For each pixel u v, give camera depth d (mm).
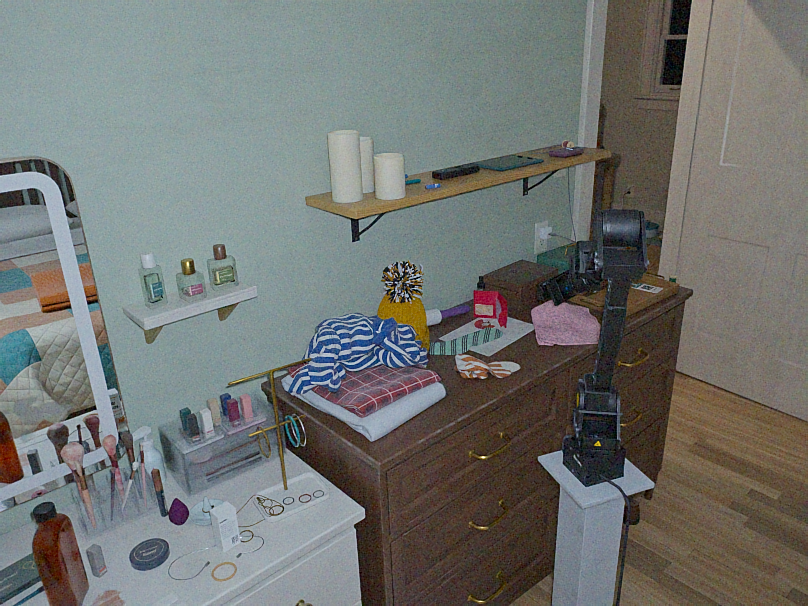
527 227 2278
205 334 1536
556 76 2165
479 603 1716
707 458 2710
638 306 1989
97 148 1268
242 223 1524
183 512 1316
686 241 3157
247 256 1556
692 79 2965
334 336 1433
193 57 1346
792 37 2575
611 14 5548
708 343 3206
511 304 2039
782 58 2622
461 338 1844
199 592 1164
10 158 1128
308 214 1643
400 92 1738
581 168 2361
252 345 1633
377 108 1700
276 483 1445
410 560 1517
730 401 3117
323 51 1548
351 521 1341
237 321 1585
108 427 1366
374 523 1428
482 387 1594
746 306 3007
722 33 2777
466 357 1635
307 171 1607
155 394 1490
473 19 1846
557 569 1530
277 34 1458
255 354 1647
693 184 3054
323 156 1627
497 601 1844
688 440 2831
